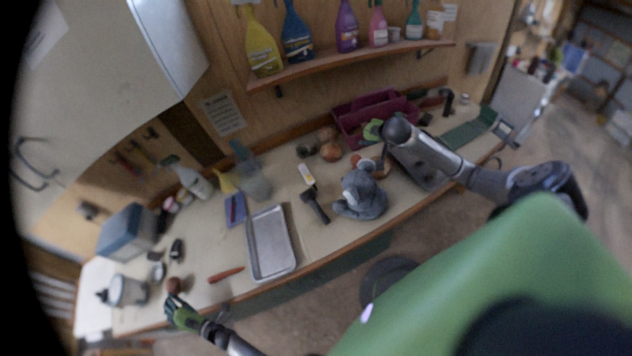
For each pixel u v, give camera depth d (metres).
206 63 0.376
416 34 0.693
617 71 2.065
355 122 0.800
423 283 0.106
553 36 2.037
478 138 0.845
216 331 0.238
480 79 1.473
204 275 0.375
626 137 1.948
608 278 0.057
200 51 0.340
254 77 0.483
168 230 0.444
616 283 0.052
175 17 0.205
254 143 0.717
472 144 0.815
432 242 1.276
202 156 0.576
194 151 0.538
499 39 1.207
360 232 0.544
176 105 0.397
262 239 0.499
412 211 0.596
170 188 0.516
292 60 0.518
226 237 0.485
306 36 0.483
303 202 0.586
